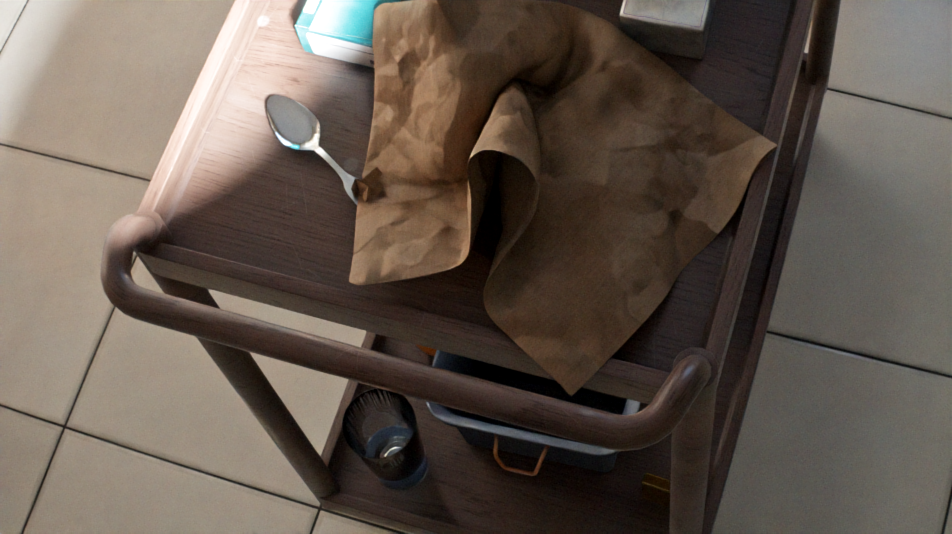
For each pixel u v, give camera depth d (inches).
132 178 76.55
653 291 38.25
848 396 67.26
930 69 74.26
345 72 43.28
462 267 40.14
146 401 70.94
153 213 40.56
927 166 71.88
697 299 39.00
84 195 76.43
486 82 39.49
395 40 41.04
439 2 39.53
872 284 69.51
